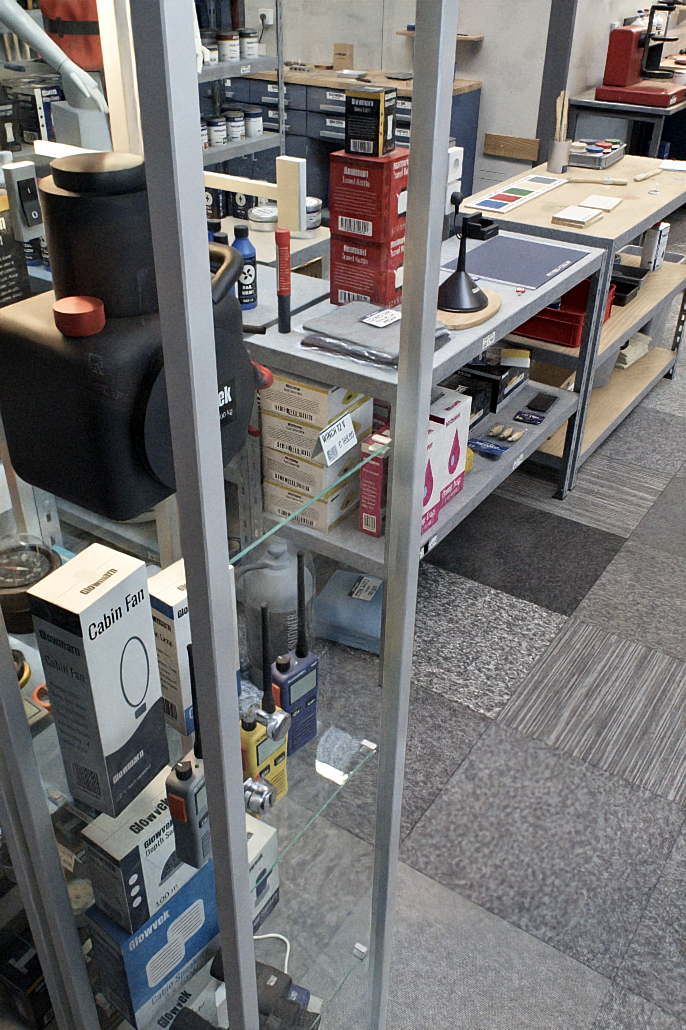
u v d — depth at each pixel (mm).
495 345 3088
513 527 3132
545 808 2149
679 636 2668
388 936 1363
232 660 746
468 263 2686
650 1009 1756
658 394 4017
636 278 3759
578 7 5120
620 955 1847
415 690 2470
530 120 5469
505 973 1813
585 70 5475
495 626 2696
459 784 2205
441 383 2834
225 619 717
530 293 2491
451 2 710
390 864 1262
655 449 3602
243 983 970
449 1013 1745
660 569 2941
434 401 2419
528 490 3334
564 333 3148
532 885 1978
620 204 3194
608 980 1803
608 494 3318
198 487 640
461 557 2982
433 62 727
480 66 5493
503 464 2683
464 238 2285
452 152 2738
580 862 2027
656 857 2040
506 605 2778
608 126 6079
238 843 857
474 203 3150
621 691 2476
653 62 6081
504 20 5299
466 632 2671
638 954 1849
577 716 2397
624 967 1826
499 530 3116
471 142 5646
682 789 2200
